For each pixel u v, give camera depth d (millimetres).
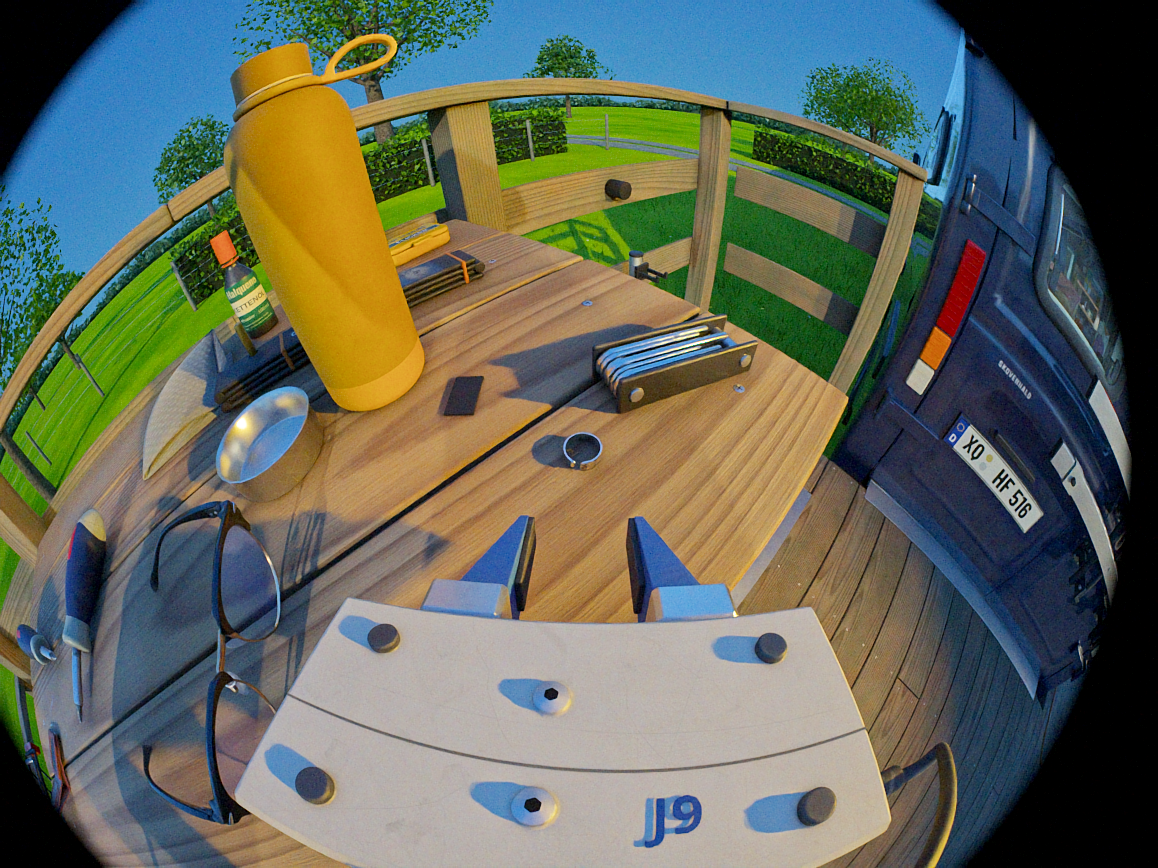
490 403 216
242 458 206
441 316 286
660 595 76
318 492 188
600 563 150
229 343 342
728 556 144
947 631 569
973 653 464
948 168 309
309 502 184
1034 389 284
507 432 201
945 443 656
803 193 665
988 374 441
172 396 239
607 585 144
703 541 150
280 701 116
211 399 252
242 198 109
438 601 78
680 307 264
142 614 136
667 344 204
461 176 445
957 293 442
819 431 178
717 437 184
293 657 130
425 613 66
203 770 83
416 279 289
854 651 666
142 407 345
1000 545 484
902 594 711
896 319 882
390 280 182
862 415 921
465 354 249
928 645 577
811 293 830
